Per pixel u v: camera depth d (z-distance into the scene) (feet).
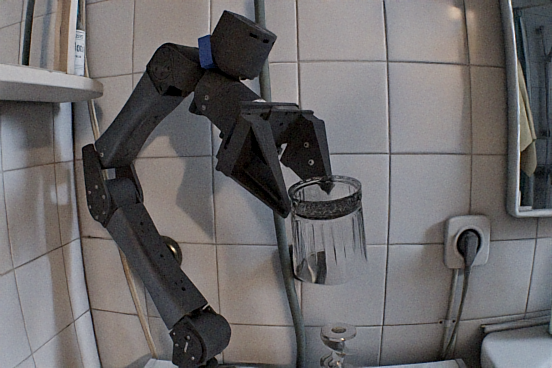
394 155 2.294
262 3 2.138
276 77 2.324
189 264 2.515
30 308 1.988
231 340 2.541
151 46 2.392
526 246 2.243
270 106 1.580
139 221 2.106
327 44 2.269
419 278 2.351
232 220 2.448
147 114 1.917
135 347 2.643
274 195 1.427
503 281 2.287
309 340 2.478
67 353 2.302
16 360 1.788
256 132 1.383
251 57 1.607
